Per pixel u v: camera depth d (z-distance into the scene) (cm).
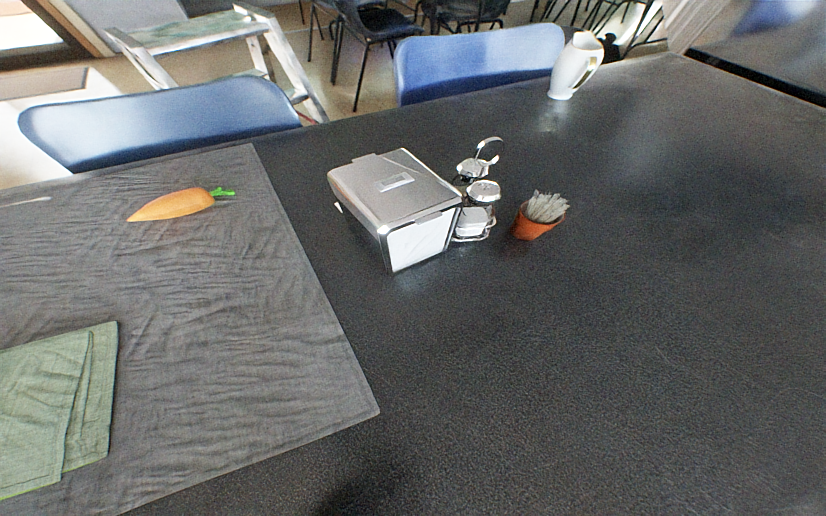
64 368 29.1
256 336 31.8
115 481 24.6
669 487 24.5
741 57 67.9
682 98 61.6
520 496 24.1
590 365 30.2
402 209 24.6
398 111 58.5
